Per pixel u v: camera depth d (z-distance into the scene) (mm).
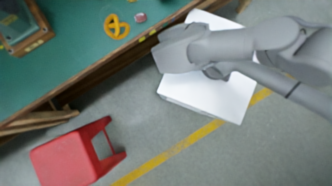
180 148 1301
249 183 1275
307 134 1277
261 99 1297
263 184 1272
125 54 1218
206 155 1294
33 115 876
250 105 1298
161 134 1311
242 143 1289
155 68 1333
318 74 267
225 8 1335
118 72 1341
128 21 586
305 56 272
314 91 392
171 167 1298
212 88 617
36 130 1342
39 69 588
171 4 584
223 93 615
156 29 594
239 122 609
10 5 441
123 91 1333
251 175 1277
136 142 1314
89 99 1339
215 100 615
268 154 1280
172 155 1301
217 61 412
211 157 1292
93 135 985
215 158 1291
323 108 379
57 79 585
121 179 1305
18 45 553
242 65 470
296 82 412
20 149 1340
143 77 1333
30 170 1330
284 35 291
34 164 868
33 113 884
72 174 862
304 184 1263
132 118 1322
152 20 583
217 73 501
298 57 281
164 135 1310
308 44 282
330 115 374
